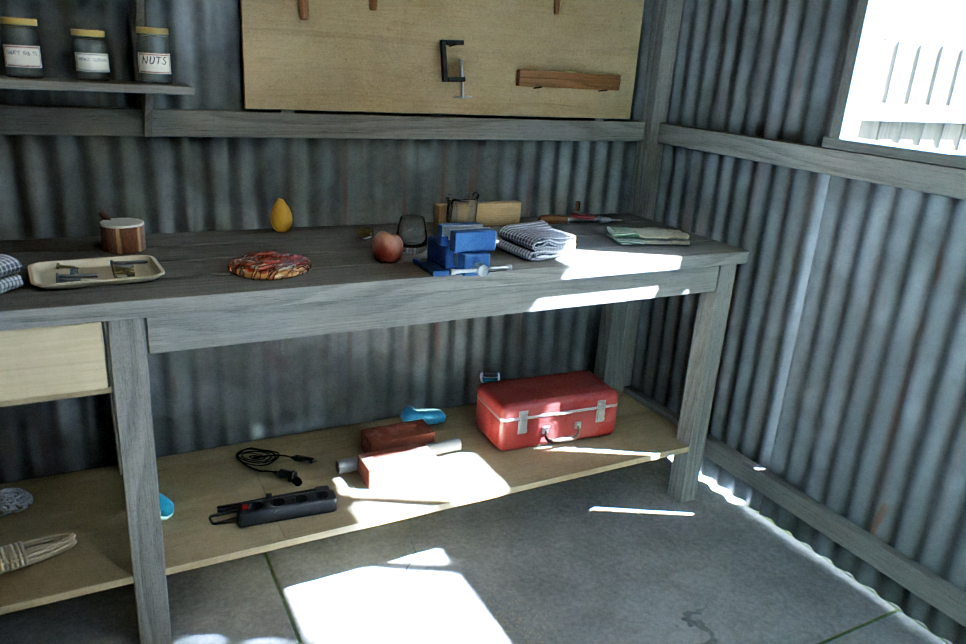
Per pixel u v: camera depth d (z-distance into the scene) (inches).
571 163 106.40
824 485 91.44
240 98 83.50
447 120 94.08
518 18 93.20
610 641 77.44
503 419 93.56
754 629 80.47
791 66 89.66
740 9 95.47
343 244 82.71
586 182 108.61
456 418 103.96
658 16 103.80
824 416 89.81
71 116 75.38
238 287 65.87
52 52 74.30
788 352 93.86
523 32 94.10
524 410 94.19
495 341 110.47
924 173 74.96
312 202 91.28
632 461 96.16
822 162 84.97
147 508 68.00
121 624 75.53
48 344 59.73
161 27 78.34
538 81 96.23
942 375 76.92
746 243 97.78
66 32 74.65
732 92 97.42
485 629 77.95
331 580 83.65
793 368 93.24
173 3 77.68
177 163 82.92
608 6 98.49
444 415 101.75
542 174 105.35
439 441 94.25
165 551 73.26
